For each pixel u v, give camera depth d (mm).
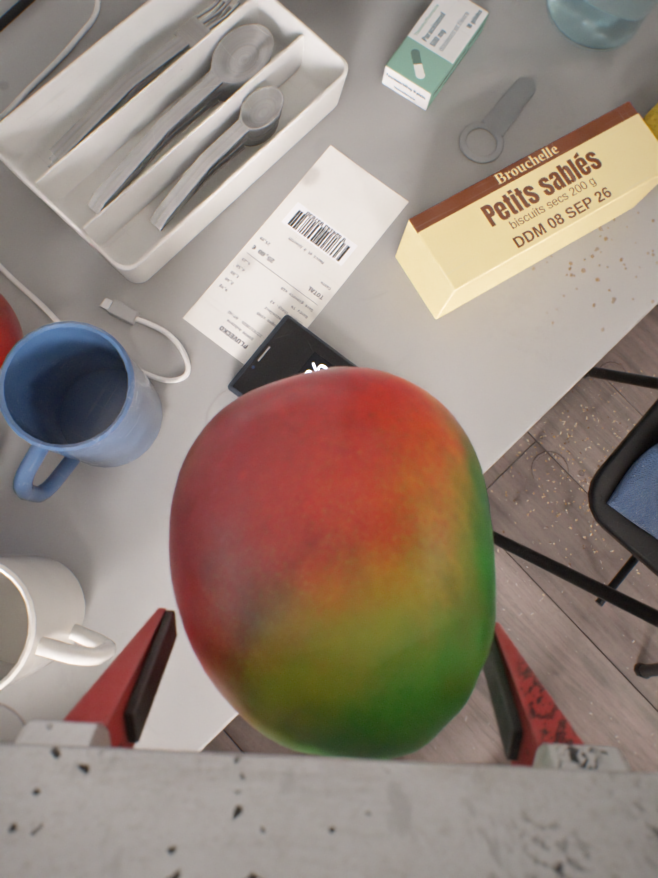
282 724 108
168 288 471
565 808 71
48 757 75
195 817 69
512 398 476
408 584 107
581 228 469
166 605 434
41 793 71
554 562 958
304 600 105
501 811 71
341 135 502
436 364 476
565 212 440
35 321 460
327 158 498
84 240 473
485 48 525
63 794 71
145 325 465
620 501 734
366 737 105
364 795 72
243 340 469
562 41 531
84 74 465
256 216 486
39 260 468
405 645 104
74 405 446
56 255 470
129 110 461
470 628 111
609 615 1174
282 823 69
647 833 69
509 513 1193
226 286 474
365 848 67
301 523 110
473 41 518
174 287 472
